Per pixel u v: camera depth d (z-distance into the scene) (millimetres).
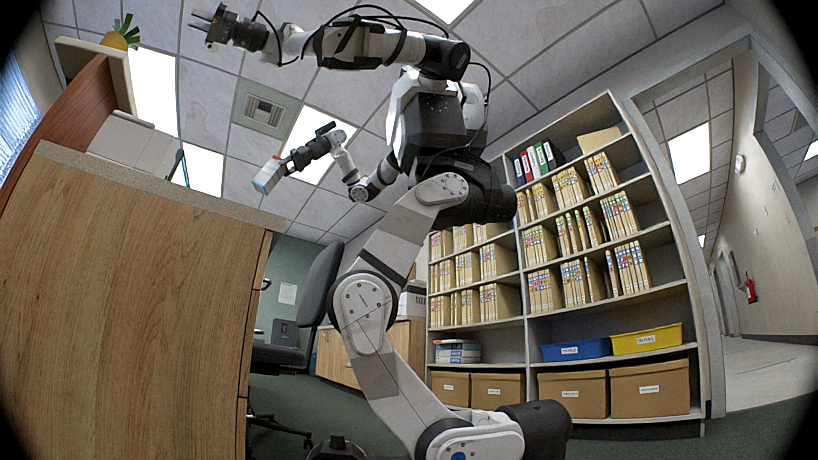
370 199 1163
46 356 191
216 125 2284
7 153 773
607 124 1499
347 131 2484
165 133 483
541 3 1238
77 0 641
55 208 257
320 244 5145
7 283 159
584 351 1130
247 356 441
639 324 1139
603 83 1603
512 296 1791
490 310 1688
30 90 805
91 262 297
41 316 203
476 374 1614
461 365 1733
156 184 412
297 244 4883
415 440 447
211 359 397
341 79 1933
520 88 1913
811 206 1454
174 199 431
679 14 932
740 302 2852
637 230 1055
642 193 1169
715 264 4668
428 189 628
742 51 688
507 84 1897
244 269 488
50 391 176
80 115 346
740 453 301
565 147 1778
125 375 287
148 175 403
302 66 1794
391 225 608
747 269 2295
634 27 1179
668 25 1048
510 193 718
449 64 628
